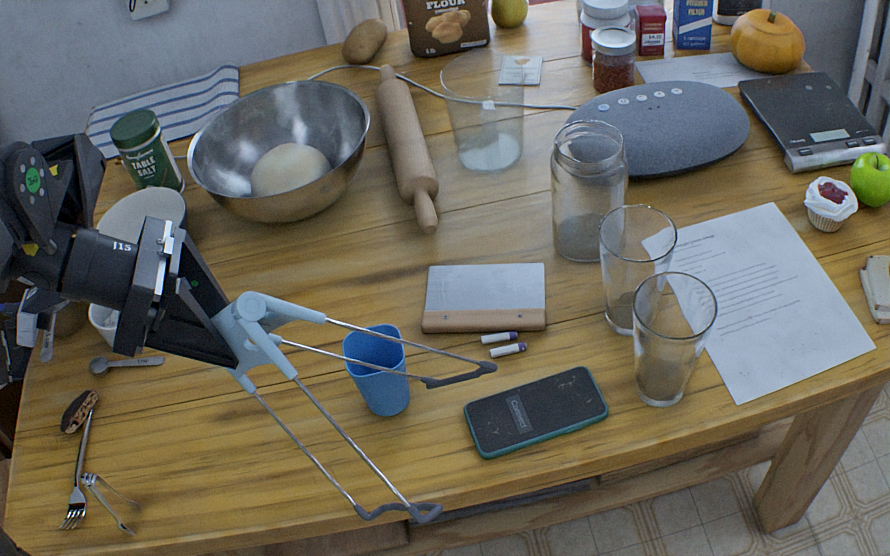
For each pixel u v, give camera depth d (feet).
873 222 3.150
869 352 2.695
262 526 2.583
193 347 1.991
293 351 3.105
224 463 2.778
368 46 4.405
